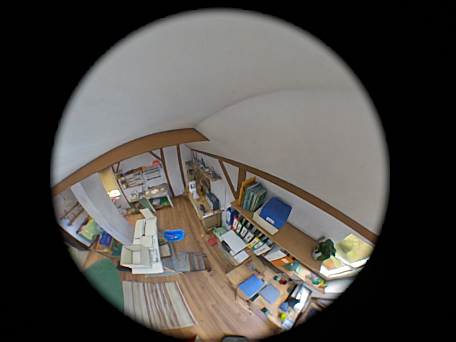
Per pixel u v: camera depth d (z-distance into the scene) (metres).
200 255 1.083
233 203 0.823
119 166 1.348
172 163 2.797
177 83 0.062
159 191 2.320
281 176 0.497
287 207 0.445
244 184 0.677
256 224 0.555
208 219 1.756
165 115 0.205
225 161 1.196
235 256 0.842
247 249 0.951
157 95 0.073
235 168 1.041
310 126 0.080
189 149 2.980
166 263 0.777
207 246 1.512
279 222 0.372
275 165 0.426
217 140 0.646
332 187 0.100
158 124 0.279
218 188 1.640
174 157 2.761
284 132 0.175
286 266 0.217
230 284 0.511
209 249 1.431
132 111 0.071
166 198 2.783
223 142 0.619
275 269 0.347
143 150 0.436
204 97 0.143
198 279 0.603
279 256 0.291
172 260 0.920
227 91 0.116
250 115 0.206
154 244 0.779
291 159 0.260
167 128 0.427
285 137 0.190
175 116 0.251
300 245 0.226
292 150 0.212
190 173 2.830
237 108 0.204
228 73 0.053
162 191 2.340
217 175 1.513
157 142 0.491
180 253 0.805
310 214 0.292
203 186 2.619
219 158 1.323
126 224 0.792
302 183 0.324
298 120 0.098
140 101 0.059
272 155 0.355
